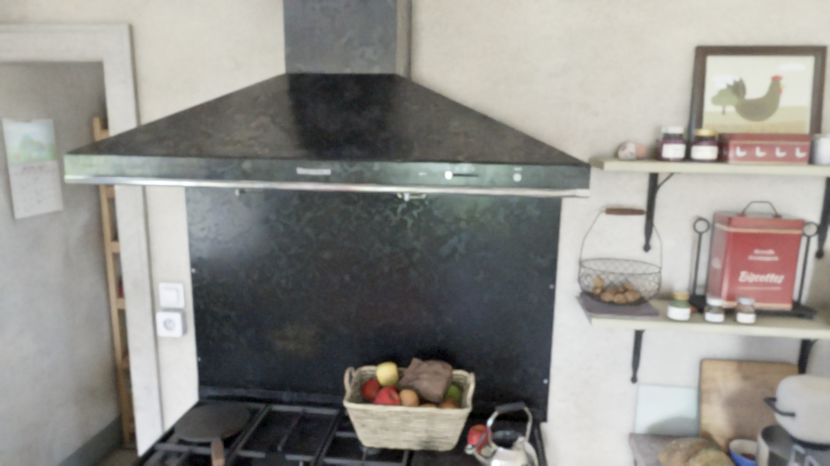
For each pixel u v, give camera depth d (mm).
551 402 1672
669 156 1345
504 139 1101
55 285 2534
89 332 2769
